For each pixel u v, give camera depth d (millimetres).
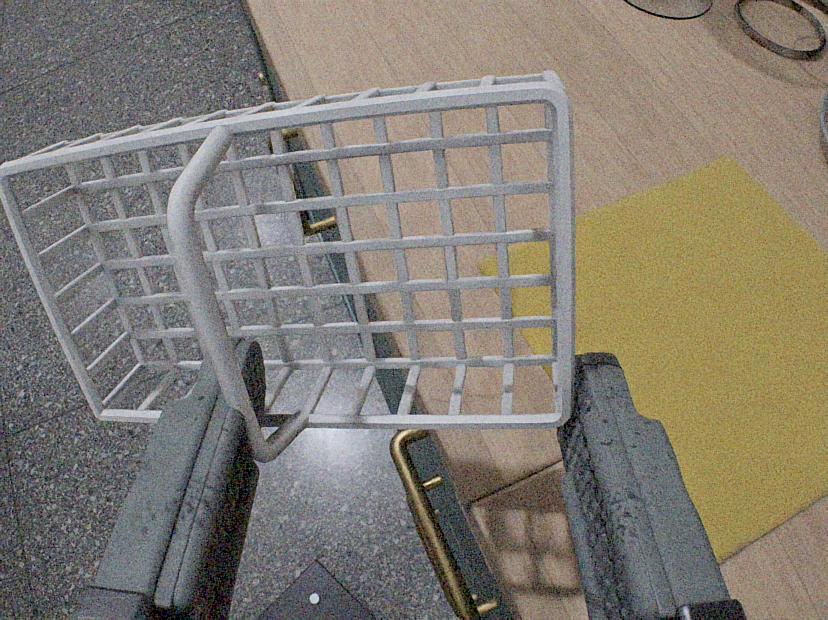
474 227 267
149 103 1538
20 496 1062
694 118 296
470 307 249
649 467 110
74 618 76
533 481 216
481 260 259
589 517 122
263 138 1458
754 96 305
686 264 255
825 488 207
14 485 1072
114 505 1057
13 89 1613
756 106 301
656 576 92
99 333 1224
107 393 1161
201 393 119
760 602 191
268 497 1065
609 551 109
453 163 284
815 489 208
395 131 294
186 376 1176
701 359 235
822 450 214
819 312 242
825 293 246
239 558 116
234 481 120
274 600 982
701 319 243
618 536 101
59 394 1161
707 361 234
